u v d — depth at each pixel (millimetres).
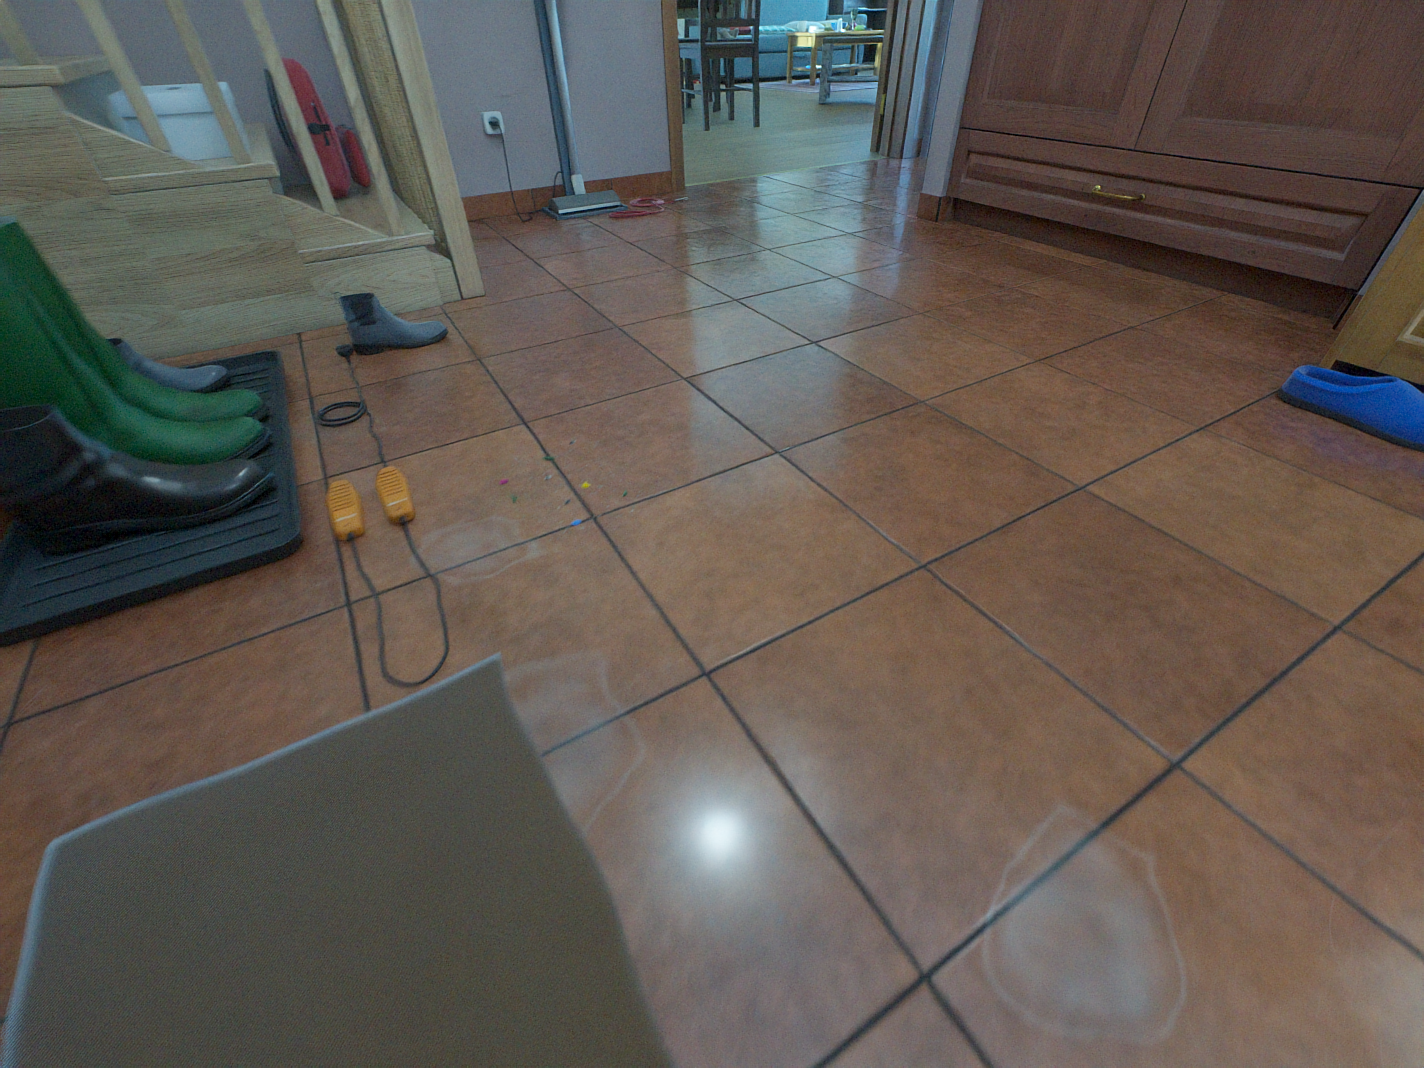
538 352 1378
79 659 723
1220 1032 439
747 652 714
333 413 1176
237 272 1374
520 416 1157
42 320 837
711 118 4665
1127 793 575
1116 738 619
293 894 516
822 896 512
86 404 896
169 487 877
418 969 473
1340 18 1239
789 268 1810
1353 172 1295
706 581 803
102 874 527
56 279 922
